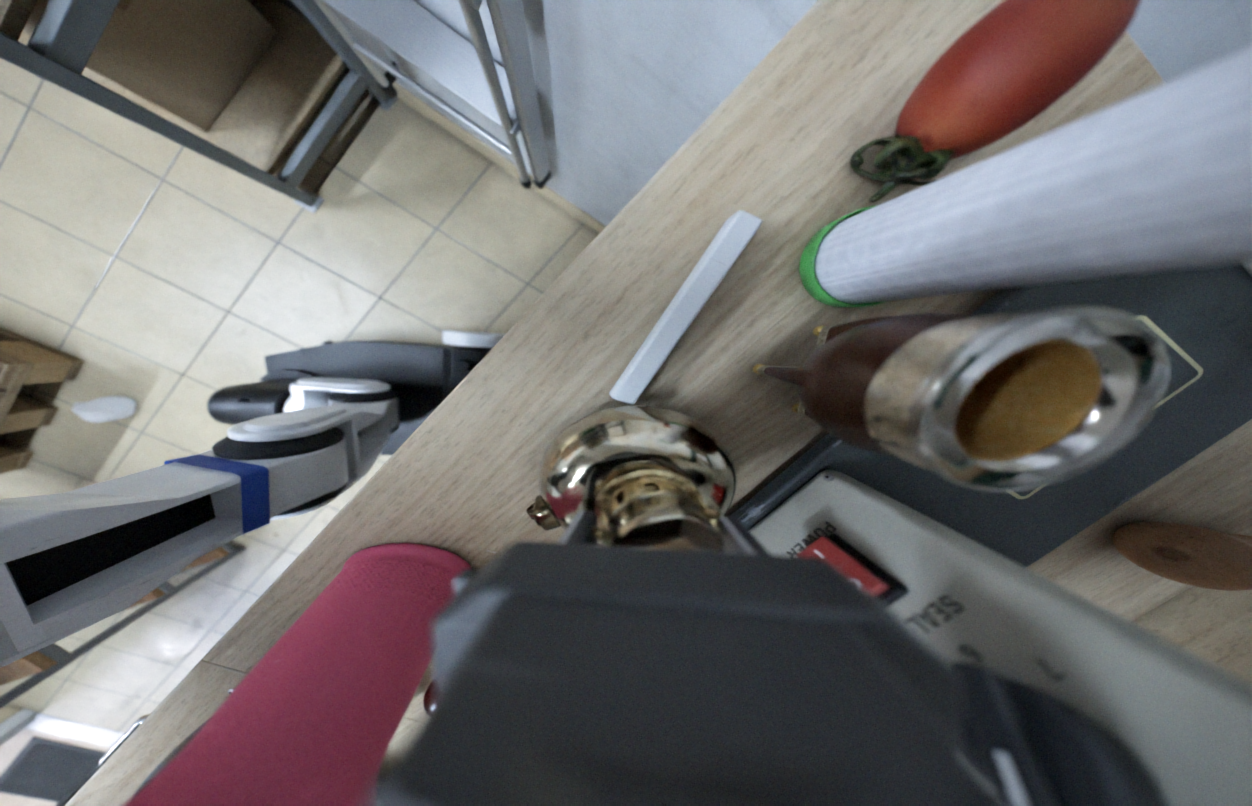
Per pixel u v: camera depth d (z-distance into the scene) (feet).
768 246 0.620
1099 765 0.245
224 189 2.941
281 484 1.429
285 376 2.873
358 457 1.959
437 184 3.028
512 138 1.874
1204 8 0.542
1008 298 0.601
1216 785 0.234
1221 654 0.890
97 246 3.015
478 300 3.355
